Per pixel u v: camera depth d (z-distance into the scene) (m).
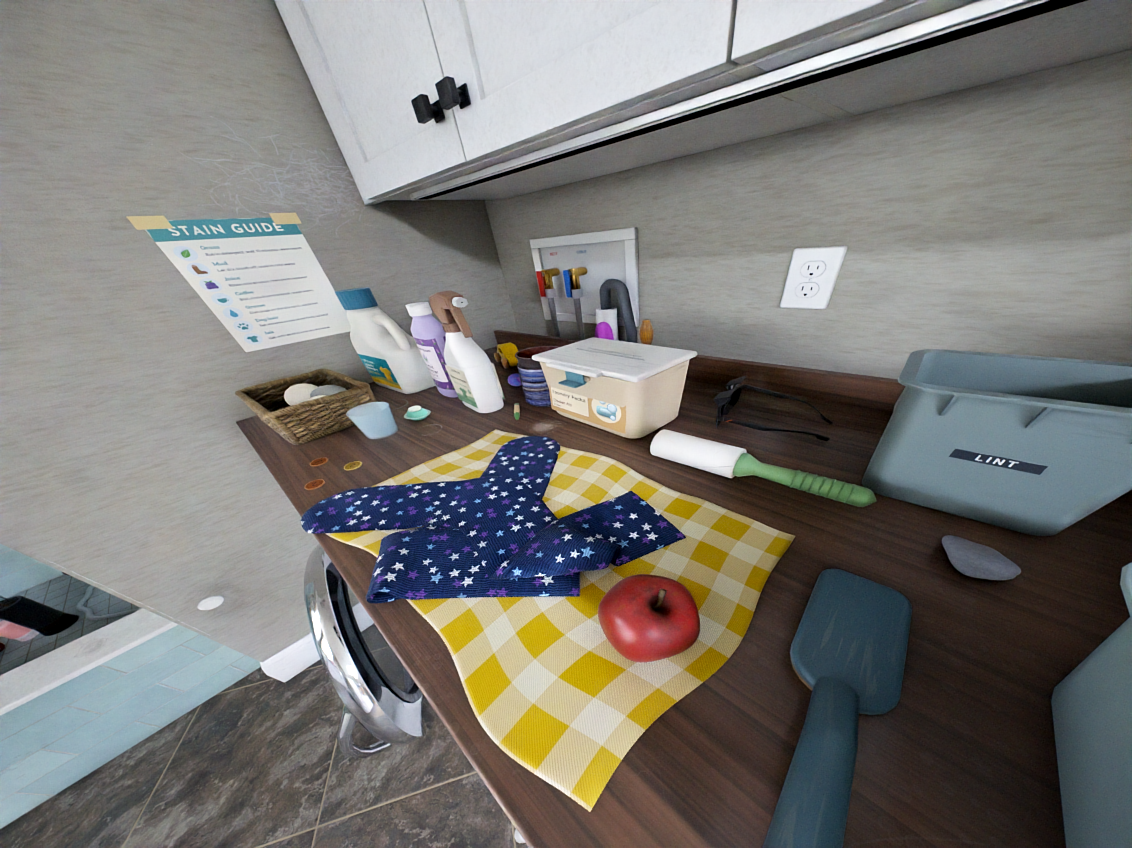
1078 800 0.166
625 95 0.324
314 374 0.779
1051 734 0.201
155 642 0.900
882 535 0.335
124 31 0.498
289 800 0.833
